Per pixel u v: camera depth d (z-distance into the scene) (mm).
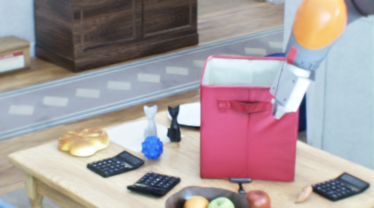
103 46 6303
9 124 5379
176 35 6672
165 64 6377
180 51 6644
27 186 3058
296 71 2624
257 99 2770
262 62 3015
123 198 2751
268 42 6845
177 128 3121
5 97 5785
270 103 2771
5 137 5203
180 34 6692
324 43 2583
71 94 5836
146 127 3254
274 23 7317
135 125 3270
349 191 2765
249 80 3036
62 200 2941
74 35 6147
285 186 2827
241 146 2825
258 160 2835
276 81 2706
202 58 6499
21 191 4589
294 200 2741
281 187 2820
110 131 3219
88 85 5988
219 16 7499
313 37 2572
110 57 6358
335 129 4523
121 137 3171
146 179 2846
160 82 6042
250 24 7290
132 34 6432
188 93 5864
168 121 3307
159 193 2740
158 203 2722
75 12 6107
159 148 2973
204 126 2812
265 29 7164
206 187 2636
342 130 4492
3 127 5338
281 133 2798
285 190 2802
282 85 2669
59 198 2952
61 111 5569
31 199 3062
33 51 6539
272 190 2802
